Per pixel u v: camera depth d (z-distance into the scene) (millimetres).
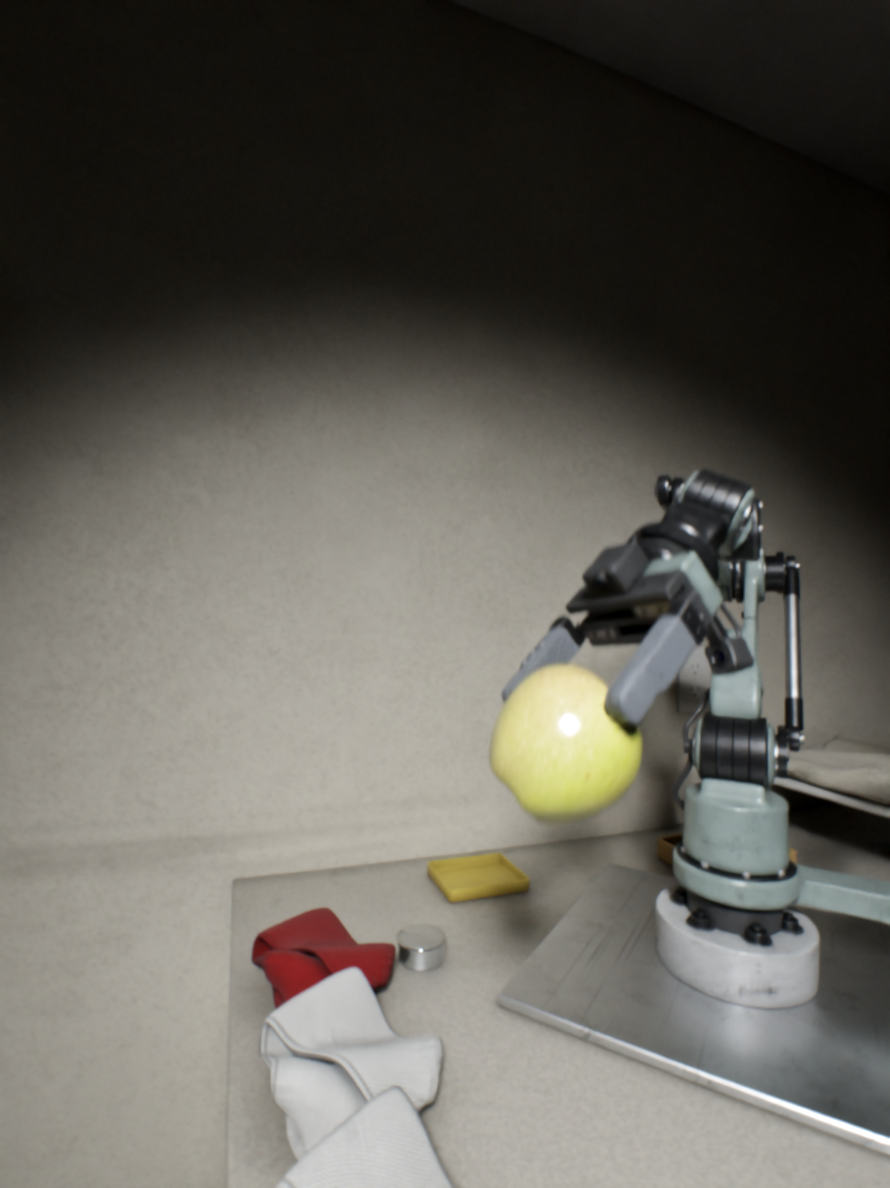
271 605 752
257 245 768
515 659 870
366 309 817
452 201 873
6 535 652
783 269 1120
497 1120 365
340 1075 343
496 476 875
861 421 1177
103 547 687
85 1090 649
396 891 695
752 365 1075
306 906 650
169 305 726
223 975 708
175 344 726
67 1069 644
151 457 710
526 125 927
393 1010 473
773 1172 327
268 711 744
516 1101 381
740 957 472
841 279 1181
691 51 959
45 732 656
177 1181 676
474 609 851
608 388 956
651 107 1024
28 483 663
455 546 846
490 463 872
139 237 717
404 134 851
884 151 1142
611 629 331
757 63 974
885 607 1174
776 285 1110
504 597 869
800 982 470
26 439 664
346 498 793
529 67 936
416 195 853
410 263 844
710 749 528
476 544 858
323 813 761
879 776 769
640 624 329
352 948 485
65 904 654
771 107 1059
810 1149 342
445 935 557
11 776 642
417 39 867
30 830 646
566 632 344
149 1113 670
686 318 1024
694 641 274
